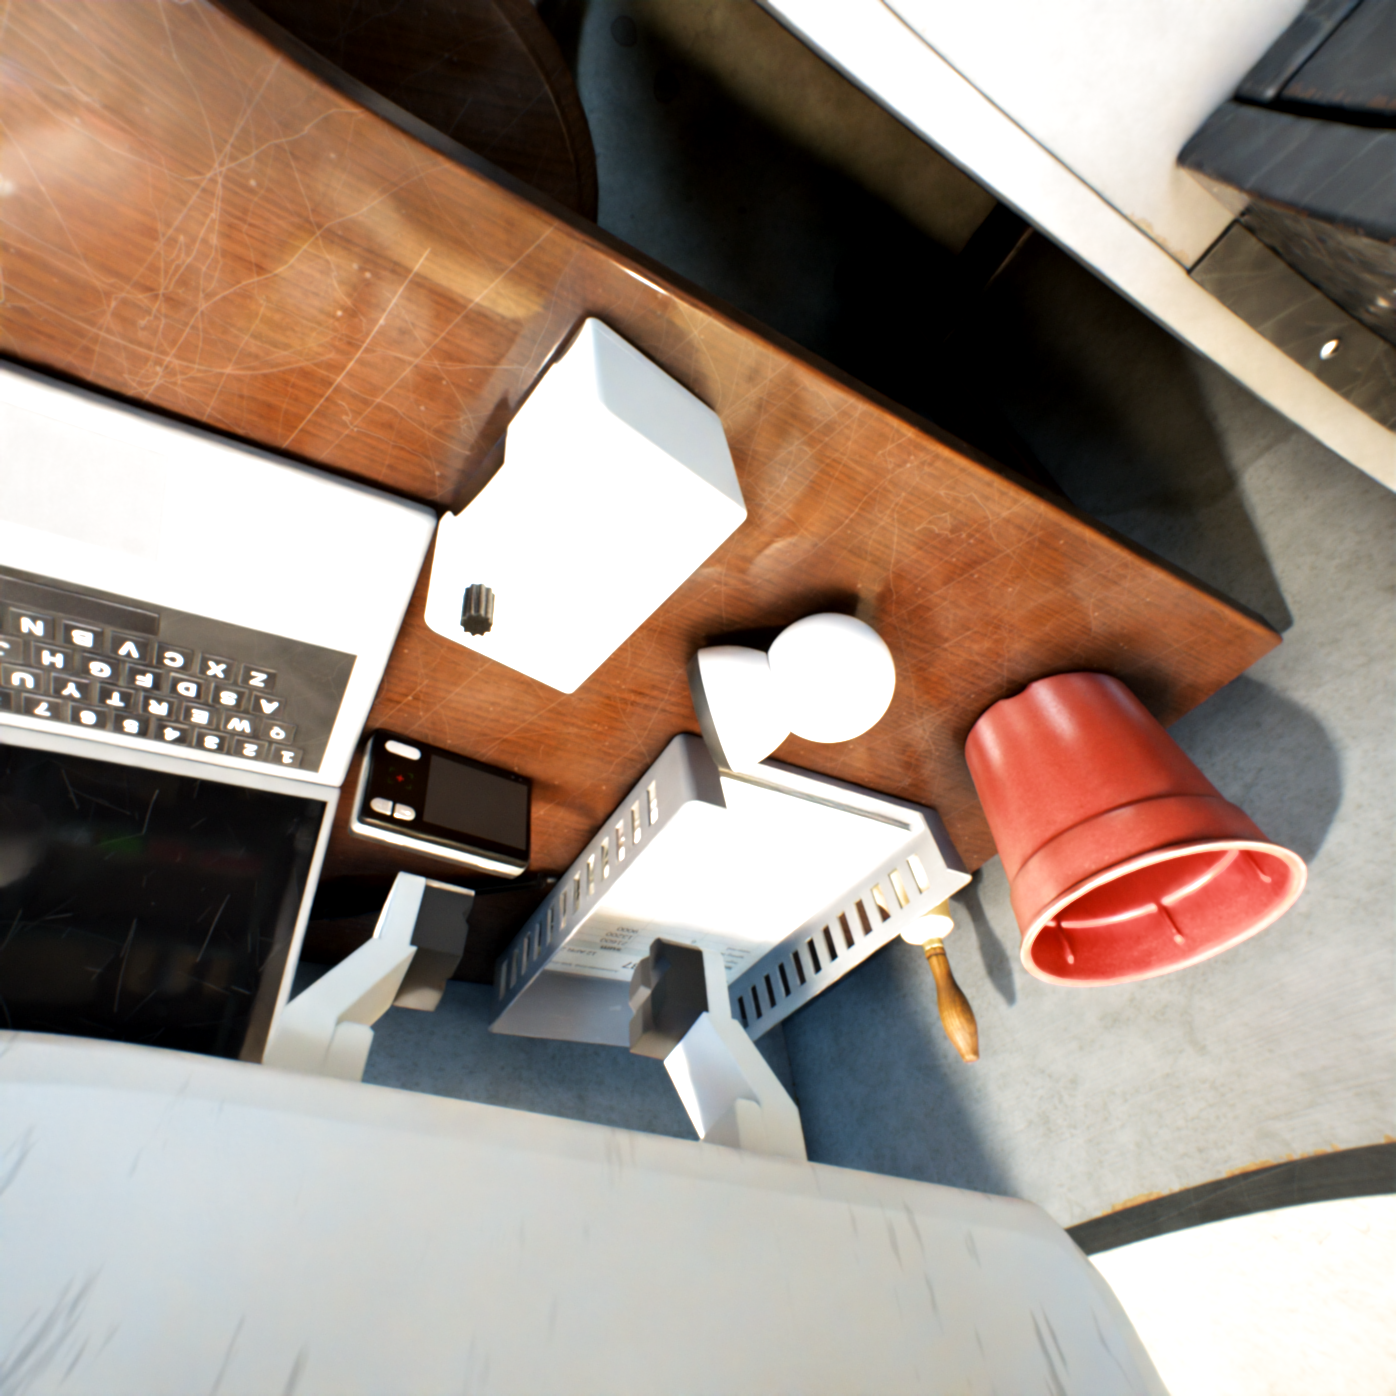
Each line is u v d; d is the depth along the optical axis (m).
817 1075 0.885
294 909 0.496
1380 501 0.577
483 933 0.721
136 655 0.442
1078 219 0.389
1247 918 0.525
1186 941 0.551
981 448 0.802
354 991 0.133
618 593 0.361
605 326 0.361
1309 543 0.606
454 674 0.502
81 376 0.357
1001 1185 0.669
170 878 0.473
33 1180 0.094
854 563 0.479
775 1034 0.944
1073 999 0.661
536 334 0.366
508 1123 0.120
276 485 0.385
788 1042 0.940
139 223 0.321
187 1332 0.090
